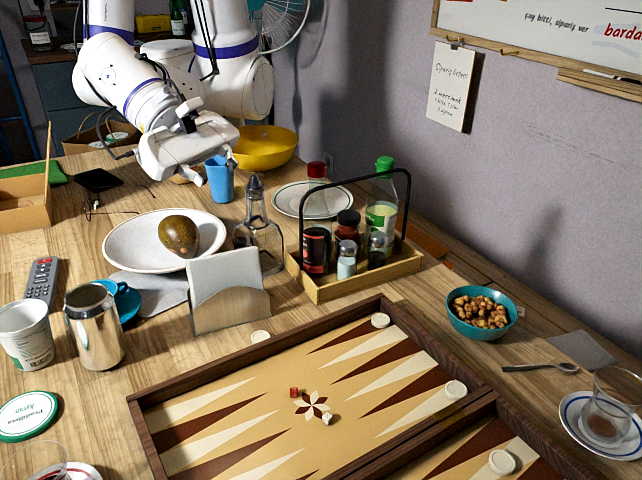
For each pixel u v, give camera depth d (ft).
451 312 2.545
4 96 7.657
